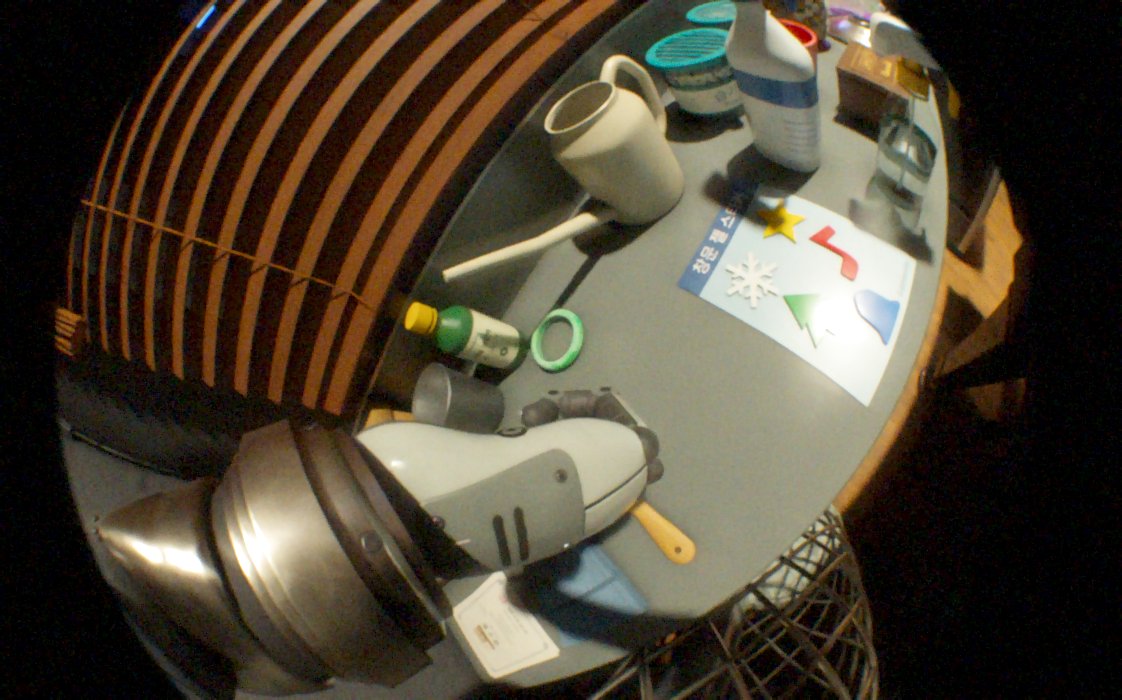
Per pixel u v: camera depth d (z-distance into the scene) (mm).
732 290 227
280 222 171
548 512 65
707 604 176
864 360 142
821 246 175
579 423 82
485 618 323
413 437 60
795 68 87
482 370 432
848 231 155
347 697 153
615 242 326
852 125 131
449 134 216
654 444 91
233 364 203
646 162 227
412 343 368
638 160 223
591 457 75
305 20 62
